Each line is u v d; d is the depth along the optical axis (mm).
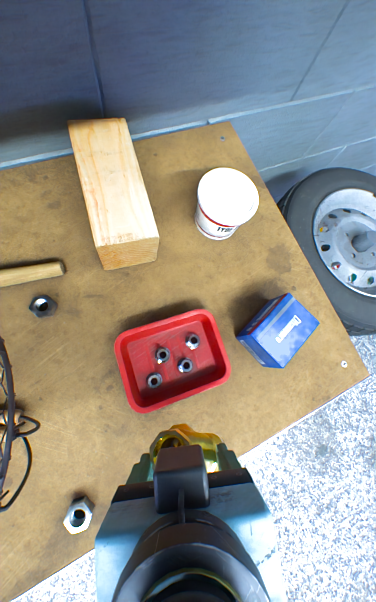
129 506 140
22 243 375
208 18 332
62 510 304
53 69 312
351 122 734
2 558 284
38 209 393
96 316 367
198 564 98
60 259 379
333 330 428
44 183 405
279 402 382
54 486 308
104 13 284
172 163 457
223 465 197
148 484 163
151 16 304
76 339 355
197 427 353
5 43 273
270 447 1202
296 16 378
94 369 349
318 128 690
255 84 463
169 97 415
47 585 942
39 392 331
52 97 341
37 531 295
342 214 722
